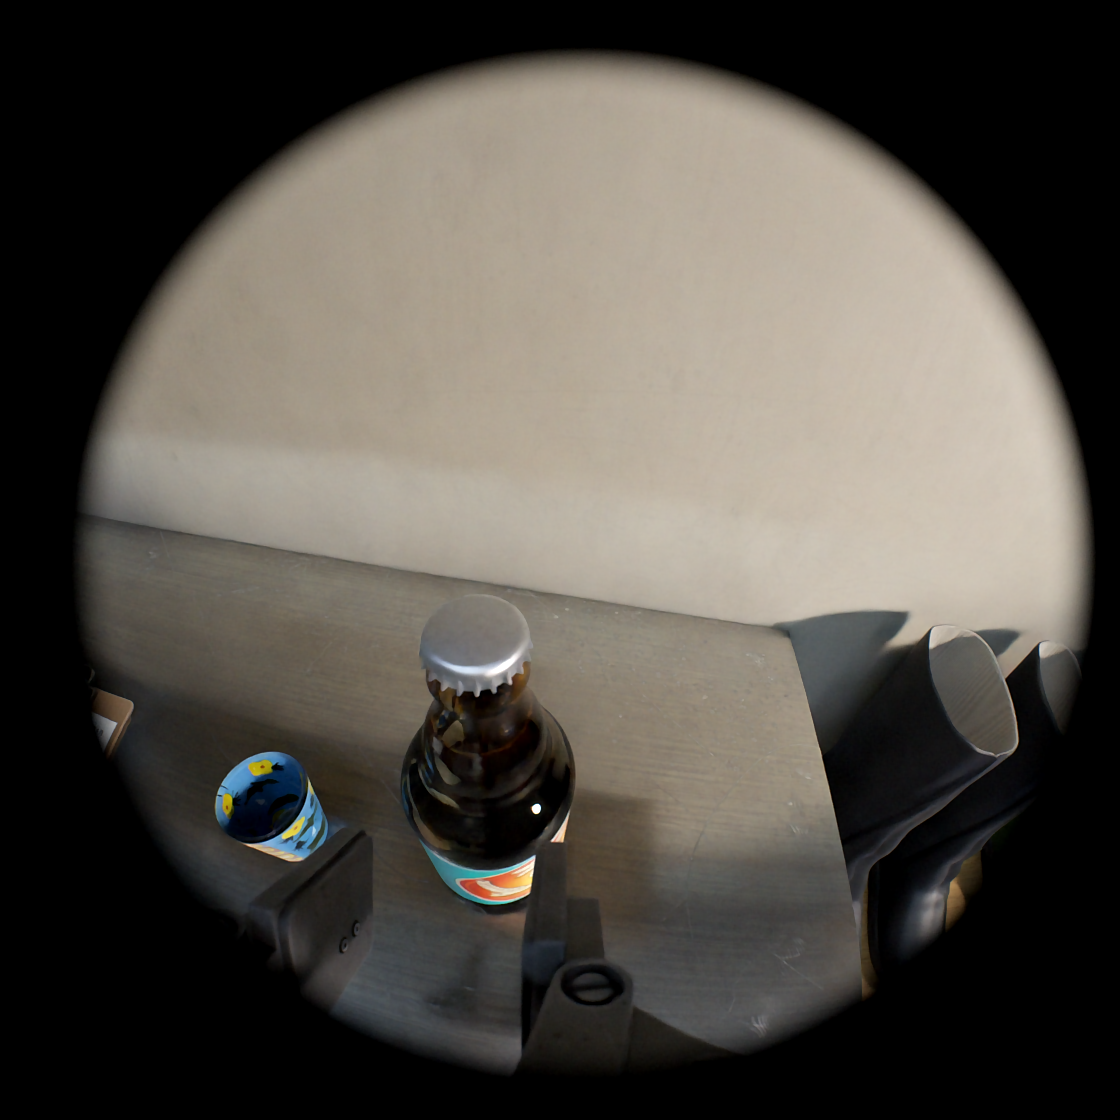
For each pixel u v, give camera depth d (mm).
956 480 299
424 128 205
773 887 251
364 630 365
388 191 228
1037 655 341
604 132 202
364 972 198
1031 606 363
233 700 302
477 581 425
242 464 366
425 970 204
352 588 398
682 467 323
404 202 232
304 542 419
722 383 281
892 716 361
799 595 389
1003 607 368
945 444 284
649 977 212
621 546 377
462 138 208
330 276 261
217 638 339
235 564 403
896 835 374
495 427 320
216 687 307
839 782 422
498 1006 196
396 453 343
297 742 287
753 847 268
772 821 282
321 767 277
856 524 335
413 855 247
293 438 344
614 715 331
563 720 324
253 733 287
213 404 329
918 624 394
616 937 226
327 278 262
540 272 252
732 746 321
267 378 311
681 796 290
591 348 277
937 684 389
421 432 329
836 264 228
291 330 286
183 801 243
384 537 402
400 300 269
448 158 215
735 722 336
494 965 210
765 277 238
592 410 304
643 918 235
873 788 375
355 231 243
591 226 233
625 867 255
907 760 338
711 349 269
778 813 286
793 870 259
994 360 242
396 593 399
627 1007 52
